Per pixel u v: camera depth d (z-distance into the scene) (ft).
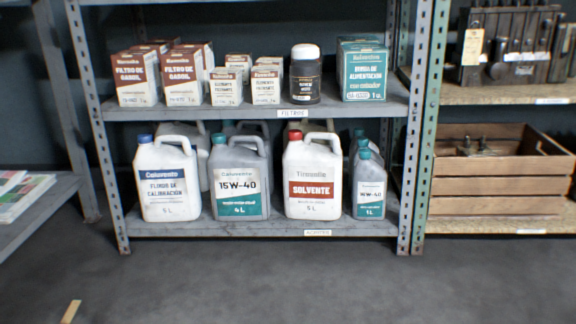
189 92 4.146
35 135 5.912
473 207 4.543
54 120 5.813
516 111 5.500
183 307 3.995
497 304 3.913
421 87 3.895
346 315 3.844
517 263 4.436
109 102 4.395
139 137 4.478
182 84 4.115
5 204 4.348
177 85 4.120
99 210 5.685
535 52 4.197
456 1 5.012
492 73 4.123
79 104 5.707
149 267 4.553
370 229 4.525
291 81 4.078
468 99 3.933
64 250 4.879
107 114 4.136
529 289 4.080
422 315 3.817
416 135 4.079
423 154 4.152
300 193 4.562
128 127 5.808
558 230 4.436
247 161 4.412
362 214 4.605
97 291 4.231
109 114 4.135
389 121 5.573
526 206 4.512
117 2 3.723
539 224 4.491
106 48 5.398
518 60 4.195
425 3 3.613
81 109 5.734
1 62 5.525
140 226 4.681
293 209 4.656
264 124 4.963
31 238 5.123
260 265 4.529
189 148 4.582
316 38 5.243
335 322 3.772
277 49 5.315
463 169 4.375
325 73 5.315
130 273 4.471
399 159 5.829
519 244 4.733
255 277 4.355
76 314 3.952
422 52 3.772
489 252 4.618
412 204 4.373
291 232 4.580
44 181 4.810
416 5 5.047
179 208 4.660
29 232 4.149
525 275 4.263
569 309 3.831
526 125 5.176
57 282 4.373
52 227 5.334
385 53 3.956
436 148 5.377
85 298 4.145
